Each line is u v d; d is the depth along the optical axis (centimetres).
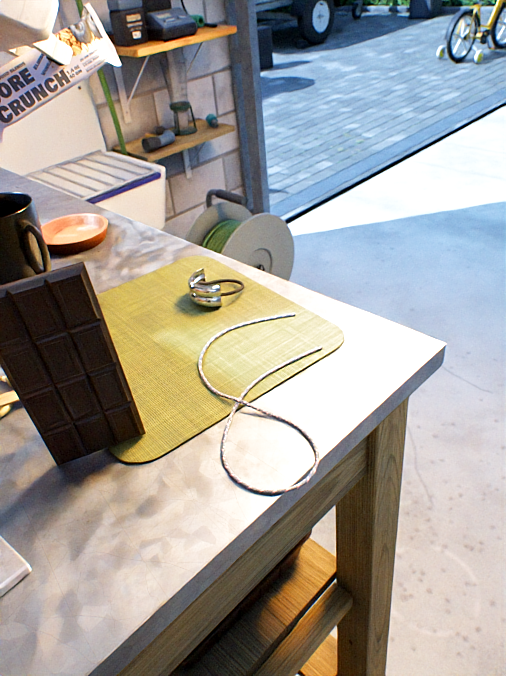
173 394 52.0
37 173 166.8
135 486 44.0
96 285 70.1
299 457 44.9
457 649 115.4
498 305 210.8
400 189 305.4
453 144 354.6
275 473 43.8
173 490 43.3
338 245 259.8
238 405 50.0
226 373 53.8
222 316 61.7
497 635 117.0
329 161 349.9
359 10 783.1
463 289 221.5
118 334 60.6
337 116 425.7
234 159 224.3
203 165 214.3
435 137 368.4
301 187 319.9
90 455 47.0
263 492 42.2
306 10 632.2
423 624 119.8
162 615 36.5
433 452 156.8
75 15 162.5
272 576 74.1
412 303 216.7
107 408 44.2
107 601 36.6
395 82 492.0
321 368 53.6
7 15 46.6
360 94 470.7
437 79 488.5
